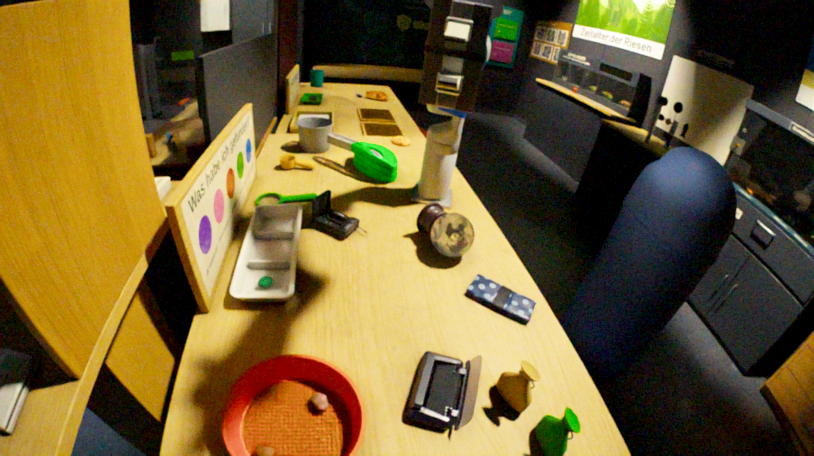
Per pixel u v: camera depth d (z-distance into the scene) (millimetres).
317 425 401
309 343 518
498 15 316
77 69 231
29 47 153
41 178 202
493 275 709
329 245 733
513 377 443
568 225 2384
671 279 910
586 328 1247
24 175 178
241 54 859
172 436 341
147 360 449
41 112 190
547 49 3987
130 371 390
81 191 268
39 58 170
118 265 346
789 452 672
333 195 914
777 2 936
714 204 753
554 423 379
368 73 4020
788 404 818
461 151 3368
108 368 337
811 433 591
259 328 526
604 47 2948
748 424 912
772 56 1140
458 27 255
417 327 573
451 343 550
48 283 211
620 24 2631
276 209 788
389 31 4046
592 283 1243
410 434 408
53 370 232
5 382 179
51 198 218
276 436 377
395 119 1746
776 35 1050
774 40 1081
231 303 560
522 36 4296
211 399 404
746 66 1377
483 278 676
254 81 1064
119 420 442
